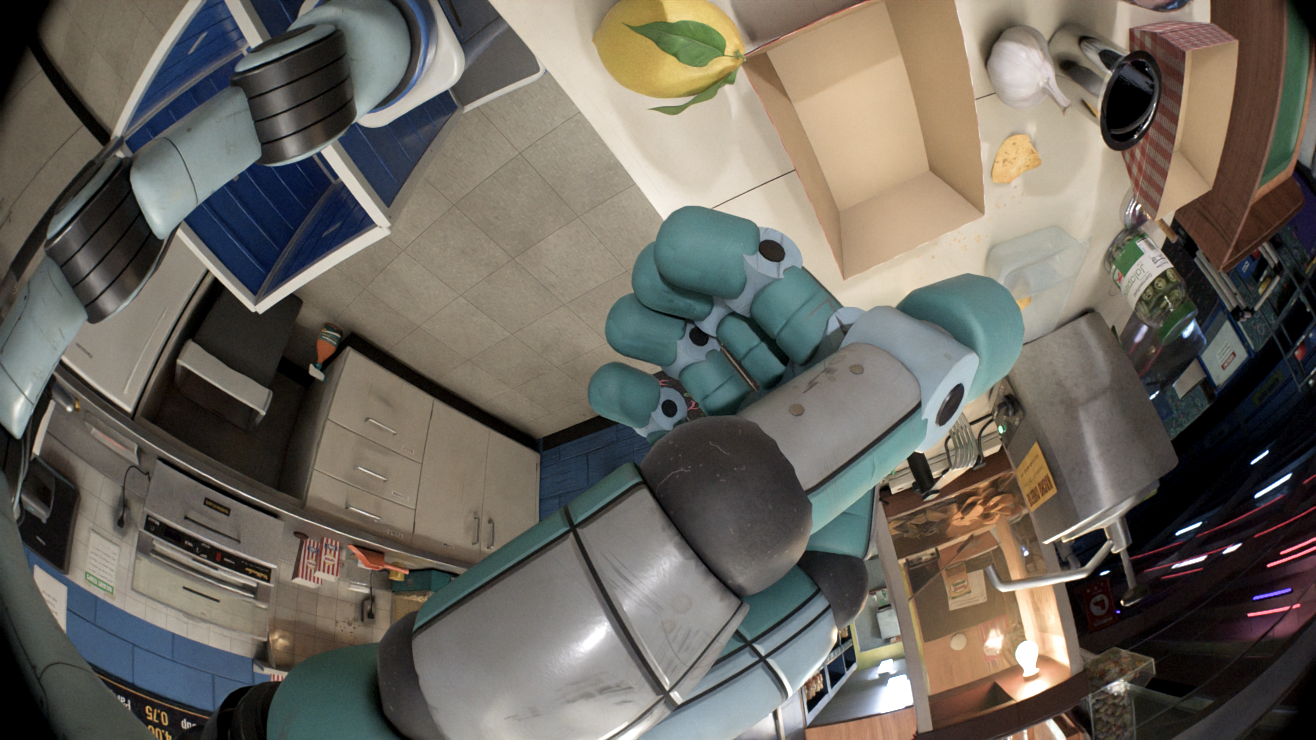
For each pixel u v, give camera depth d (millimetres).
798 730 2321
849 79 226
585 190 1340
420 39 387
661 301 123
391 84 388
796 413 59
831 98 237
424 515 1661
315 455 1304
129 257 147
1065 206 307
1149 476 310
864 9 187
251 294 651
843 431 57
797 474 54
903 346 66
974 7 173
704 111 243
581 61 208
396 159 629
